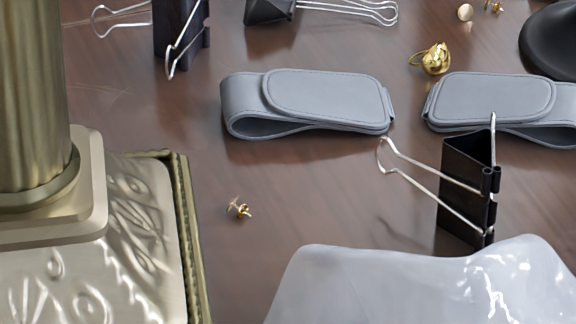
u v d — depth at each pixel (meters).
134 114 0.784
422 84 0.827
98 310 0.620
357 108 0.787
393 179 0.757
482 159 0.724
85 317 0.619
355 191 0.747
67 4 0.865
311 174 0.755
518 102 0.793
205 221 0.720
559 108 0.791
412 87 0.824
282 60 0.836
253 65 0.829
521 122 0.784
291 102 0.775
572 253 0.722
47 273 0.616
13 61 0.577
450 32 0.873
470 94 0.805
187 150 0.763
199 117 0.787
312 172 0.756
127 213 0.659
